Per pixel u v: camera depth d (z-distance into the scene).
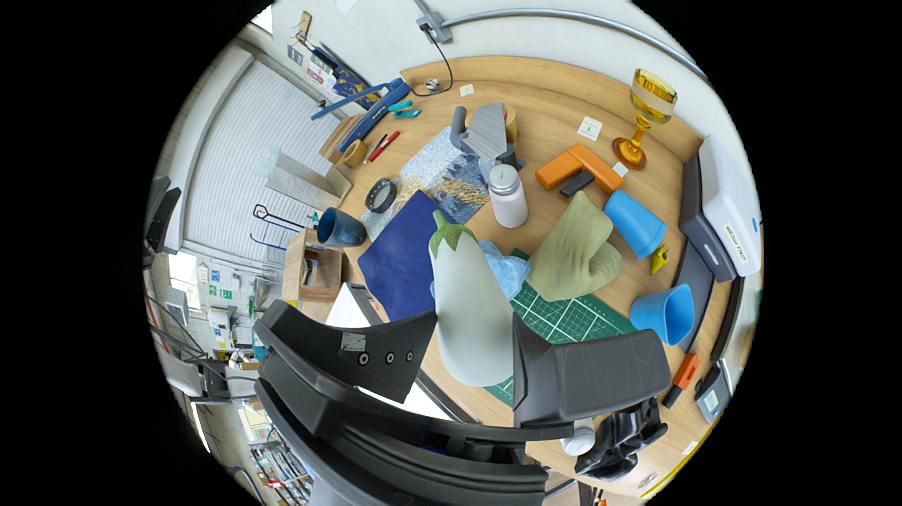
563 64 0.194
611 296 0.196
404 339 0.100
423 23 0.199
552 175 0.244
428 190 0.369
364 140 0.598
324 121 1.492
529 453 0.171
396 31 0.267
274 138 1.103
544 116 0.296
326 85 0.913
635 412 0.094
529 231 0.270
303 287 1.191
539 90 0.315
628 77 0.103
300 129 1.317
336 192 0.551
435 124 0.426
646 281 0.169
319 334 0.050
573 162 0.231
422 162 0.400
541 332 0.229
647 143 0.178
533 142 0.296
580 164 0.227
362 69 0.584
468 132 0.290
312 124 1.397
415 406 0.285
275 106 0.833
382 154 0.494
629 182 0.202
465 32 0.230
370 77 0.660
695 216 0.088
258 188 1.280
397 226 0.361
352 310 0.405
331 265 1.714
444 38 0.255
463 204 0.327
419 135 0.440
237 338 1.591
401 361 0.095
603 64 0.123
